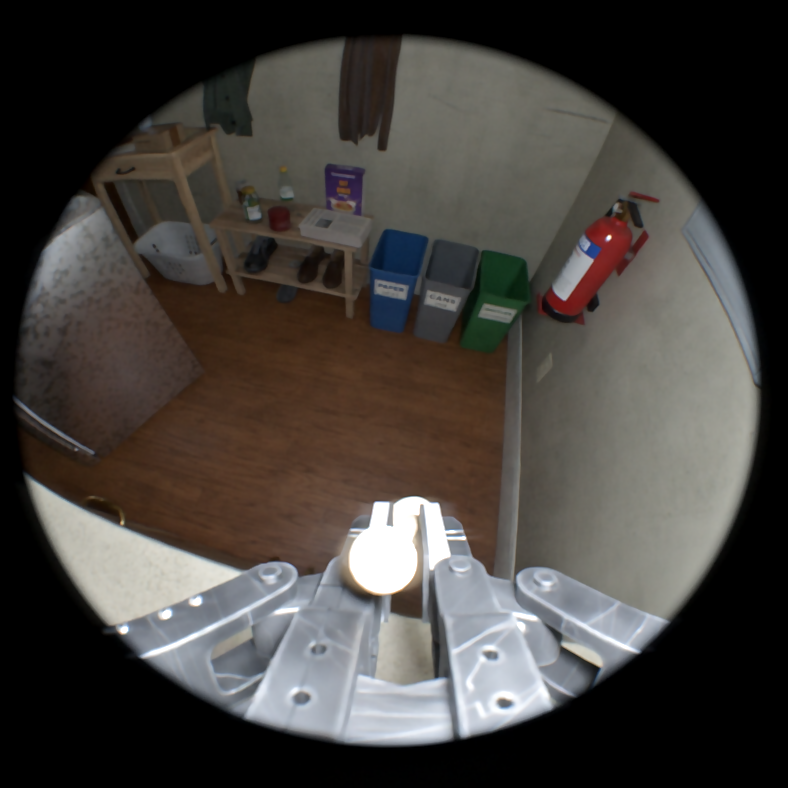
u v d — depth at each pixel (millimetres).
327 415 1424
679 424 535
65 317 802
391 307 1559
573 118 992
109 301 903
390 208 1495
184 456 1267
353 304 1678
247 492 1218
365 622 53
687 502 469
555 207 1305
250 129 1199
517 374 1483
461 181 1313
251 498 1208
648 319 686
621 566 575
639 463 616
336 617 51
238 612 57
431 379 1577
